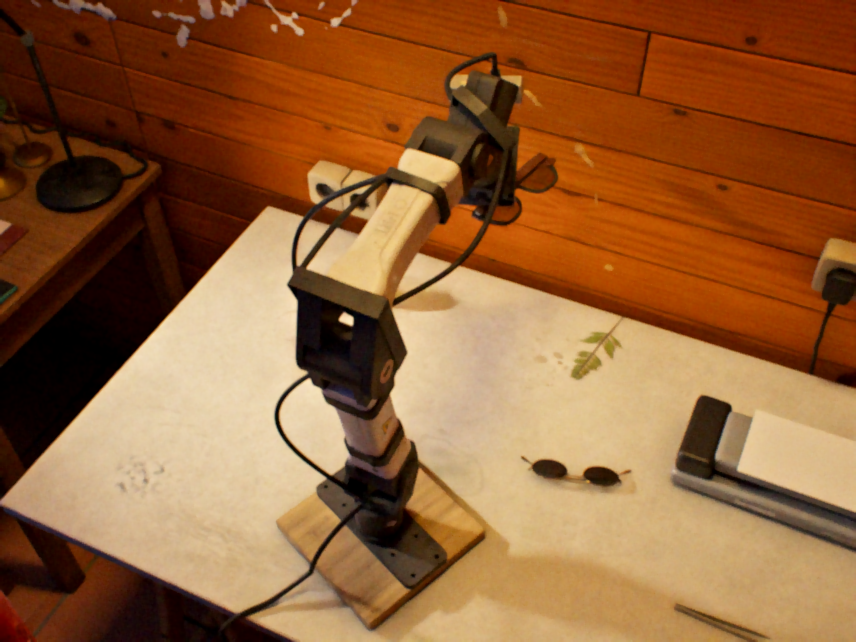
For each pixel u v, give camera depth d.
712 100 1.244
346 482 1.210
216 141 1.727
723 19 1.166
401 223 0.957
